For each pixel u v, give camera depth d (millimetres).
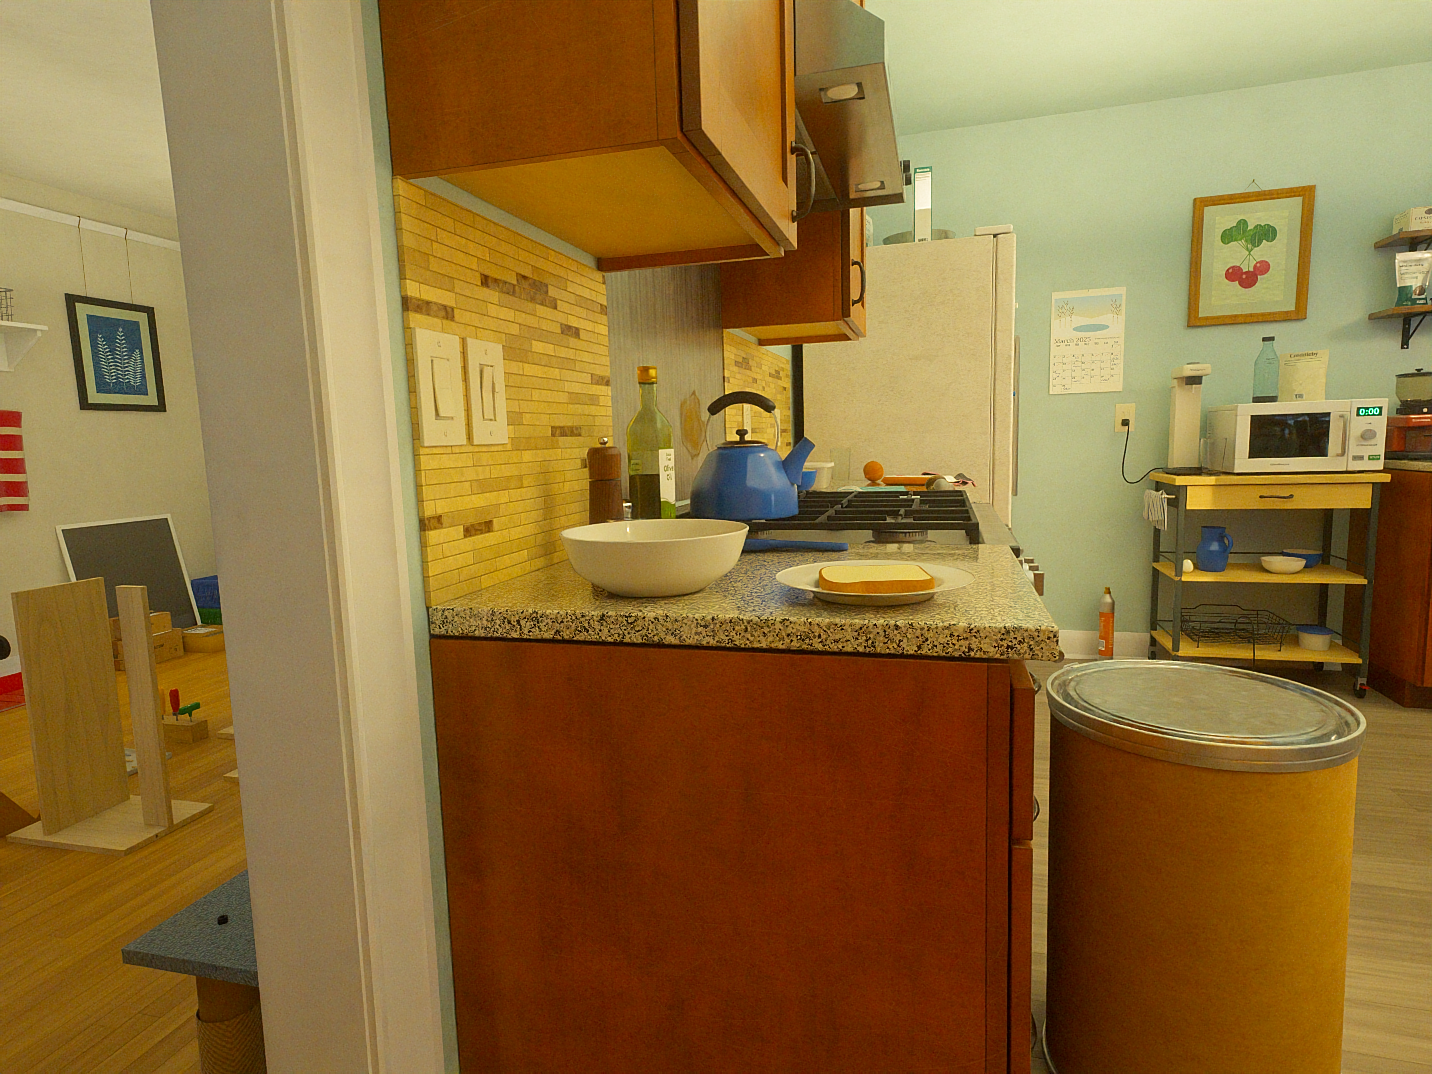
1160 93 3377
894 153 1596
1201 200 3429
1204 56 3056
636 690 825
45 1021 1593
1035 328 3684
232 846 2254
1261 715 1201
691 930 843
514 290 1047
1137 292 3556
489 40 779
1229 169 3409
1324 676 3439
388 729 801
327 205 724
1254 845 1104
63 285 4184
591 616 828
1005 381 2810
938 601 826
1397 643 3094
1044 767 2598
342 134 738
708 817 821
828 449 3005
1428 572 2915
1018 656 719
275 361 726
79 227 4261
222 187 717
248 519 756
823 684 770
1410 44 3041
